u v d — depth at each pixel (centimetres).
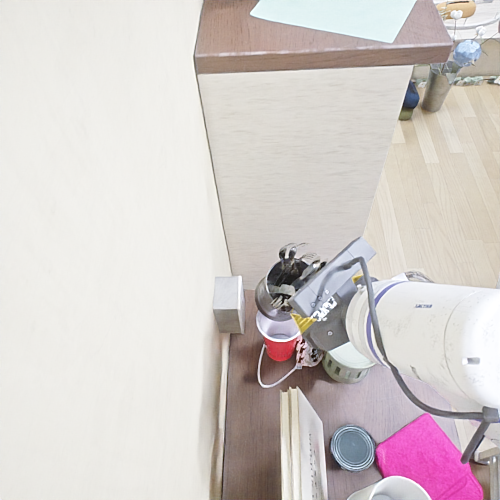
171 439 43.4
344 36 56.9
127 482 30.4
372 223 226.9
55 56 21.0
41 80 19.7
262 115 64.6
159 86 40.3
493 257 209.6
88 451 24.2
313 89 60.5
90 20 25.1
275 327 95.5
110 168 27.9
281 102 62.5
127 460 30.5
